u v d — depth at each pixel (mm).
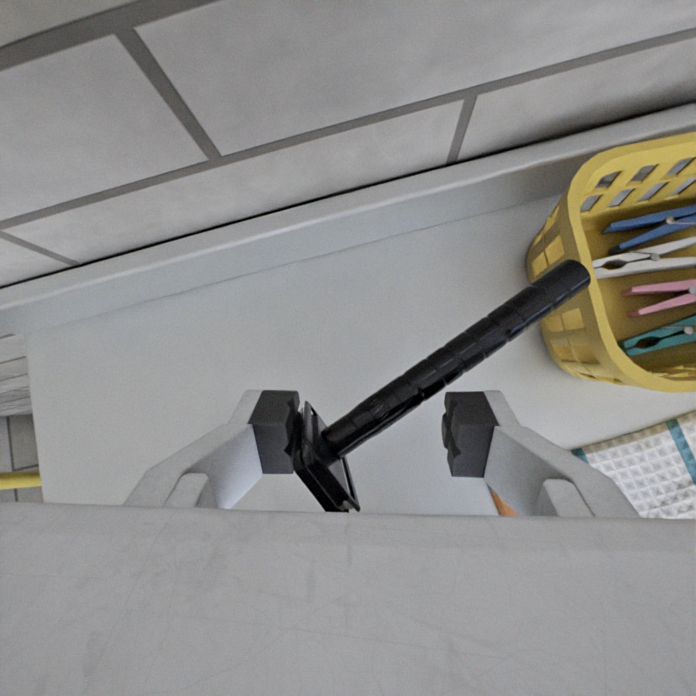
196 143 148
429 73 140
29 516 56
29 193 153
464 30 126
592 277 164
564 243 178
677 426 219
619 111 193
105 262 214
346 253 254
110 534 52
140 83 117
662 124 195
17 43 97
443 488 229
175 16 101
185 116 134
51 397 260
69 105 119
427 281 246
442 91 151
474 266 245
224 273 245
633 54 155
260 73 124
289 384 246
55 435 256
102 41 102
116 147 140
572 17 130
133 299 251
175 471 73
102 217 180
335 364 245
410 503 230
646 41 149
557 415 229
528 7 123
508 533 51
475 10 119
